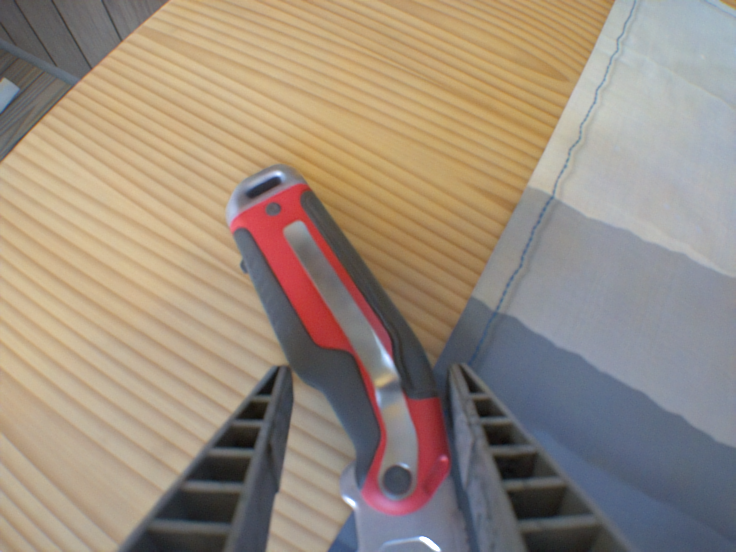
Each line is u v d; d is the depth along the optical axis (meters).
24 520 0.118
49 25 0.906
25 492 0.121
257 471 0.089
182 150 0.166
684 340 0.146
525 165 0.170
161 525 0.074
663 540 0.123
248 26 0.191
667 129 0.180
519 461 0.094
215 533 0.074
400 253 0.154
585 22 0.203
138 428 0.130
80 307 0.143
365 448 0.112
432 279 0.151
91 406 0.132
